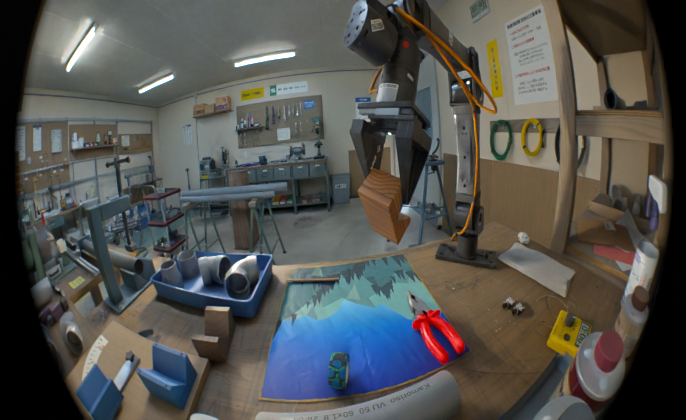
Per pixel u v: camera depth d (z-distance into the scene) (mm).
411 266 503
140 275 346
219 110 3823
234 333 303
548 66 807
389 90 273
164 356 157
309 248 2510
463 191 445
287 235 2906
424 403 140
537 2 747
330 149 4417
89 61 877
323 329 335
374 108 288
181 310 318
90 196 1483
